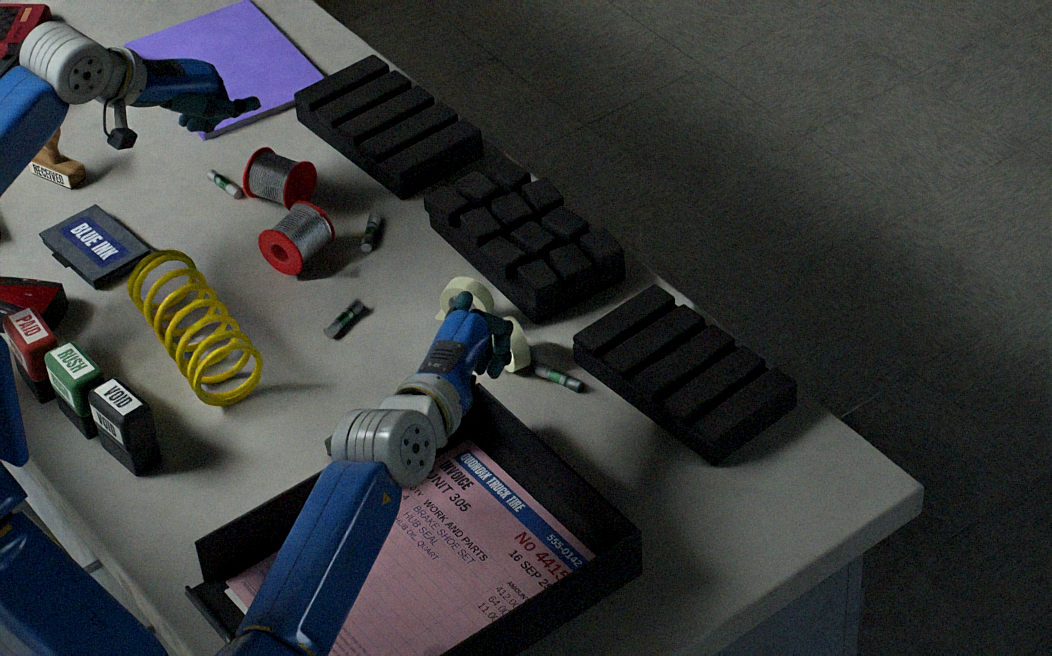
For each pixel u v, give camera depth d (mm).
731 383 2118
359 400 2156
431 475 2060
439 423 1897
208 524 2028
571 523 2020
